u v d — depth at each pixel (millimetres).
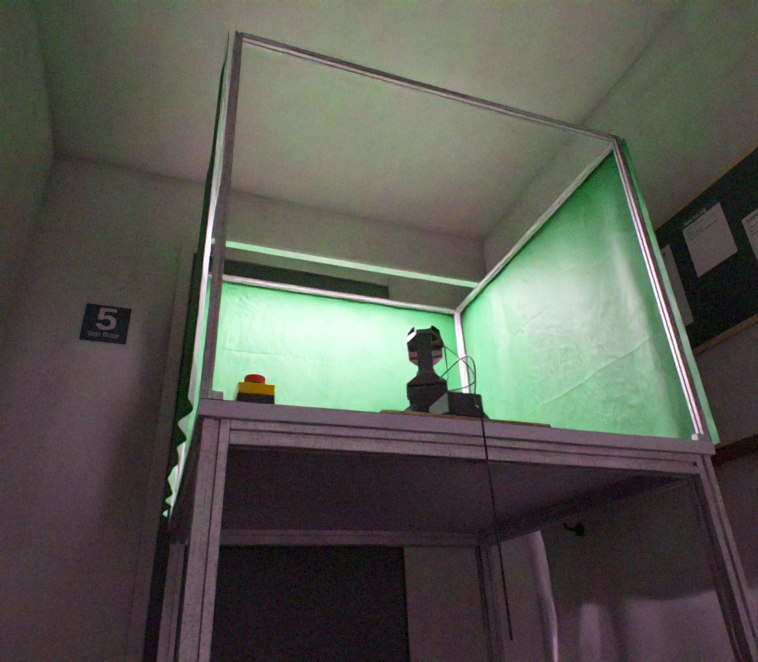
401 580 2288
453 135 2610
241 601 2064
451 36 2193
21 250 2272
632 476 1543
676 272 1968
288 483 1464
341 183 2841
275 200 2912
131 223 2581
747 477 1661
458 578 2383
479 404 1243
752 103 1797
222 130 1729
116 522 2050
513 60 2294
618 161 1804
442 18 2129
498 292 2455
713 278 1830
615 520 2106
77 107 2400
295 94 2387
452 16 2124
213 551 942
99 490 2076
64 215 2489
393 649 2168
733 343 1757
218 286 1144
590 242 1927
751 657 1189
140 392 2273
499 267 2420
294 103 2425
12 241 2133
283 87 2356
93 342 2296
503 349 2353
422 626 2251
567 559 2316
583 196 1995
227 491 1503
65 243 2436
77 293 2360
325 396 2347
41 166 2405
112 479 2105
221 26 2120
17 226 2172
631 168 1802
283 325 2428
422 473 1439
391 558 2311
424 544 2145
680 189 2020
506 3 2090
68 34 2120
